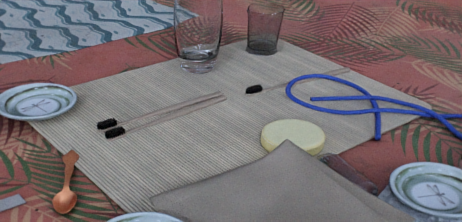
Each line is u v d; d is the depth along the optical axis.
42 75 0.814
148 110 0.730
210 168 0.625
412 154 0.671
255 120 0.717
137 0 1.097
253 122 0.713
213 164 0.632
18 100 0.724
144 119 0.710
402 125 0.727
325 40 0.960
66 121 0.700
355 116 0.735
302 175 0.600
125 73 0.819
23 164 0.627
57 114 0.679
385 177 0.629
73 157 0.633
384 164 0.651
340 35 0.982
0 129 0.687
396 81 0.836
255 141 0.675
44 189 0.591
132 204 0.568
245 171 0.613
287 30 0.993
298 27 1.007
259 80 0.814
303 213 0.566
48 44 0.905
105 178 0.603
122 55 0.881
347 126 0.712
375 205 0.539
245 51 0.900
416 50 0.937
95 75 0.819
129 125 0.697
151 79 0.805
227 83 0.802
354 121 0.724
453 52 0.935
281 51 0.904
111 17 1.016
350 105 0.759
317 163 0.592
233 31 0.981
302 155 0.608
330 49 0.928
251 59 0.874
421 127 0.725
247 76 0.824
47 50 0.885
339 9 1.095
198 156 0.645
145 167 0.623
